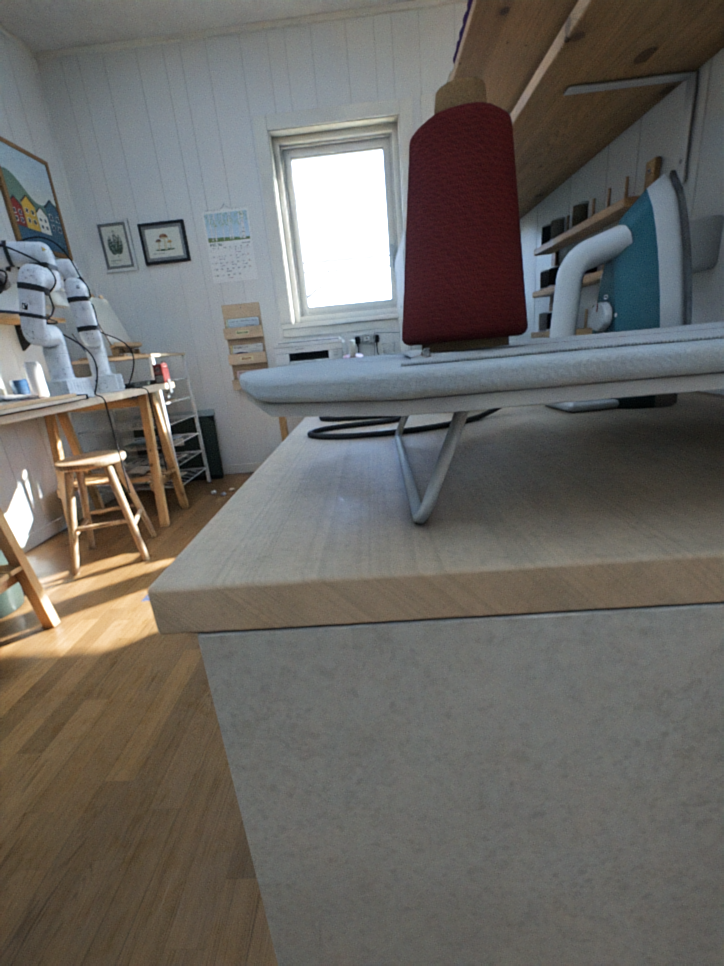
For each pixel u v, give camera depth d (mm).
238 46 2473
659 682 218
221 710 232
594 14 451
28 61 2457
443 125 269
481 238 277
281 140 2671
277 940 294
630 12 453
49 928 690
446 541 230
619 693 221
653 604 205
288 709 231
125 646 1369
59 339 1659
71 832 831
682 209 479
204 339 2982
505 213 279
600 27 471
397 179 2718
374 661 219
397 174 2710
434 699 226
